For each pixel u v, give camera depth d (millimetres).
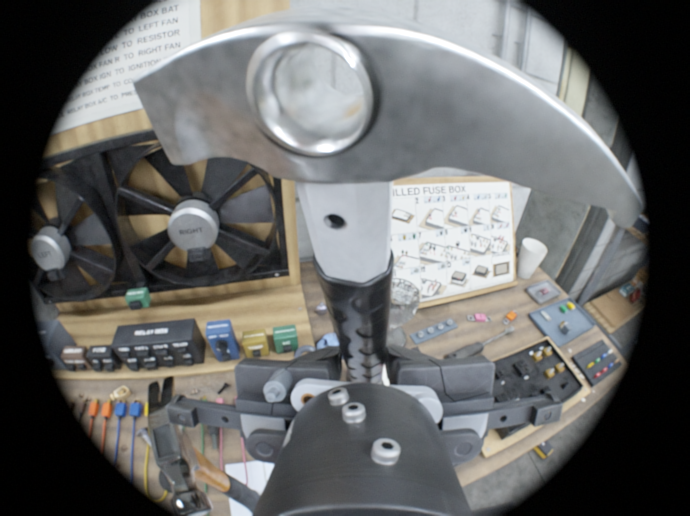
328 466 52
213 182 493
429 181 706
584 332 630
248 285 740
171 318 656
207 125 58
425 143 52
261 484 384
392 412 74
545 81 724
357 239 77
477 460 414
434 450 61
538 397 103
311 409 84
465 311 724
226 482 246
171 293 692
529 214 1862
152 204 458
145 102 53
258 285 748
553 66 691
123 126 441
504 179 53
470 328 676
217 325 531
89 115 400
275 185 530
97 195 449
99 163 406
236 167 487
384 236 81
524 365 525
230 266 643
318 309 698
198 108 54
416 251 714
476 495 940
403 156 55
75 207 409
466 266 754
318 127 55
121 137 397
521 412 99
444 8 553
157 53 385
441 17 567
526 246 841
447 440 86
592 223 1385
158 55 388
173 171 460
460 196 730
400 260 706
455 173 856
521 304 741
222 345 529
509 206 774
